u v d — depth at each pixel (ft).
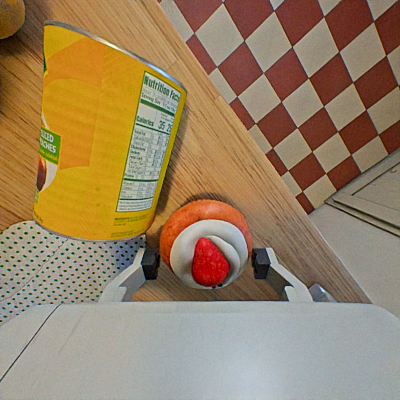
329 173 3.806
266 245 0.682
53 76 0.296
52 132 0.314
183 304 0.331
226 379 0.251
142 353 0.274
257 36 3.035
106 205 0.349
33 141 0.526
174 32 0.478
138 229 0.419
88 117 0.298
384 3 3.070
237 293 0.736
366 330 0.300
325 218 3.665
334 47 3.171
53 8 0.452
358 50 3.215
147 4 0.460
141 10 0.462
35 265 0.625
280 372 0.258
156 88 0.318
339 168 3.791
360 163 3.795
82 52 0.275
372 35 3.173
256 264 0.449
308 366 0.263
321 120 3.490
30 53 0.472
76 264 0.631
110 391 0.245
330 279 0.751
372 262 2.599
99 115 0.298
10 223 0.587
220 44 3.025
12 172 0.545
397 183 3.133
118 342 0.285
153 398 0.239
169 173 0.580
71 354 0.276
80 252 0.621
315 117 3.466
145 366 0.262
